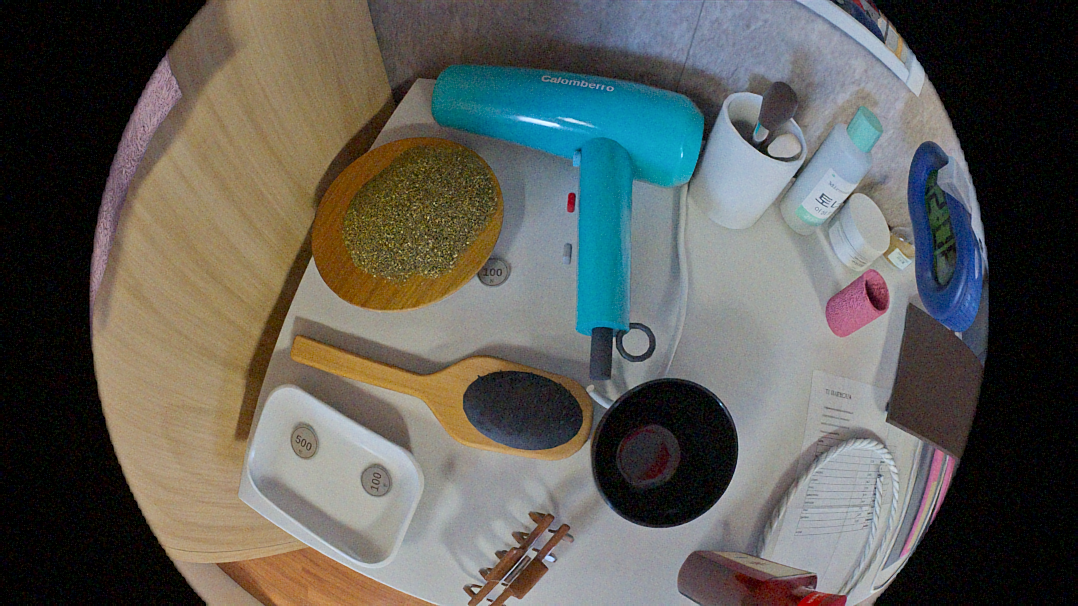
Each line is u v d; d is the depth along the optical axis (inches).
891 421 10.93
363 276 12.47
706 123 15.53
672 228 14.02
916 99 7.85
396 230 12.50
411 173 13.21
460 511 10.99
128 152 3.12
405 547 10.51
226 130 8.76
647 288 13.28
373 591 36.85
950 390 9.74
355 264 12.56
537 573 9.01
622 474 11.15
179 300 8.74
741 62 12.02
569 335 12.75
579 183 12.46
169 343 8.44
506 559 9.08
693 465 10.77
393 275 12.42
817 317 13.08
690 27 11.51
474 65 12.99
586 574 10.39
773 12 9.26
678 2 10.67
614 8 11.82
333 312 12.83
